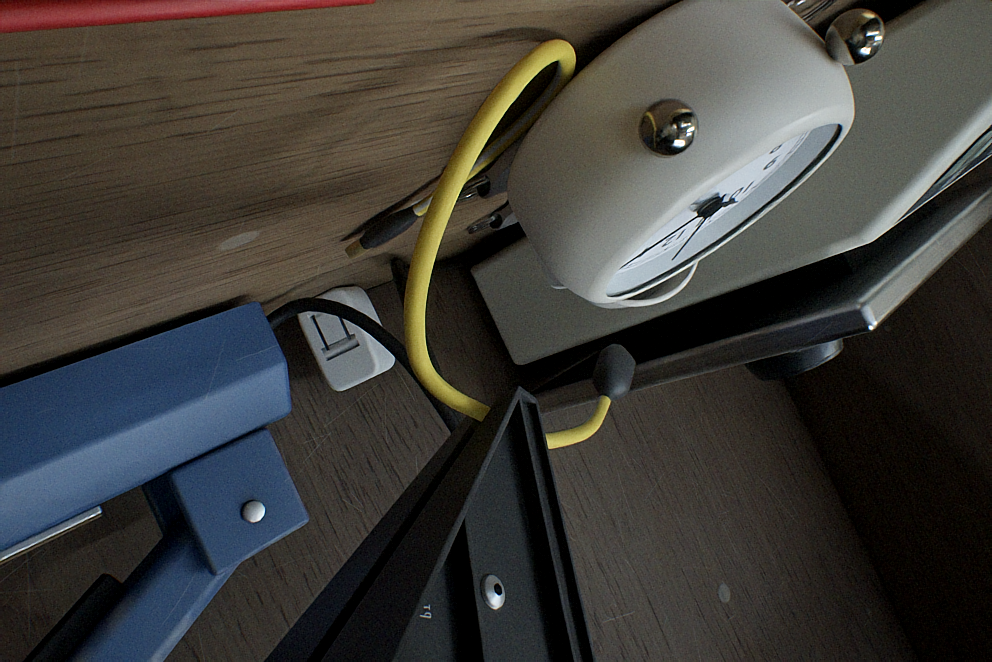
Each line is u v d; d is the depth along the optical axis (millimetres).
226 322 251
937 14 227
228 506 247
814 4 223
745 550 538
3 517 205
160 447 235
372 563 122
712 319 393
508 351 441
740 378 599
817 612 566
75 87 85
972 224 358
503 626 127
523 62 126
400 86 132
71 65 80
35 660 221
